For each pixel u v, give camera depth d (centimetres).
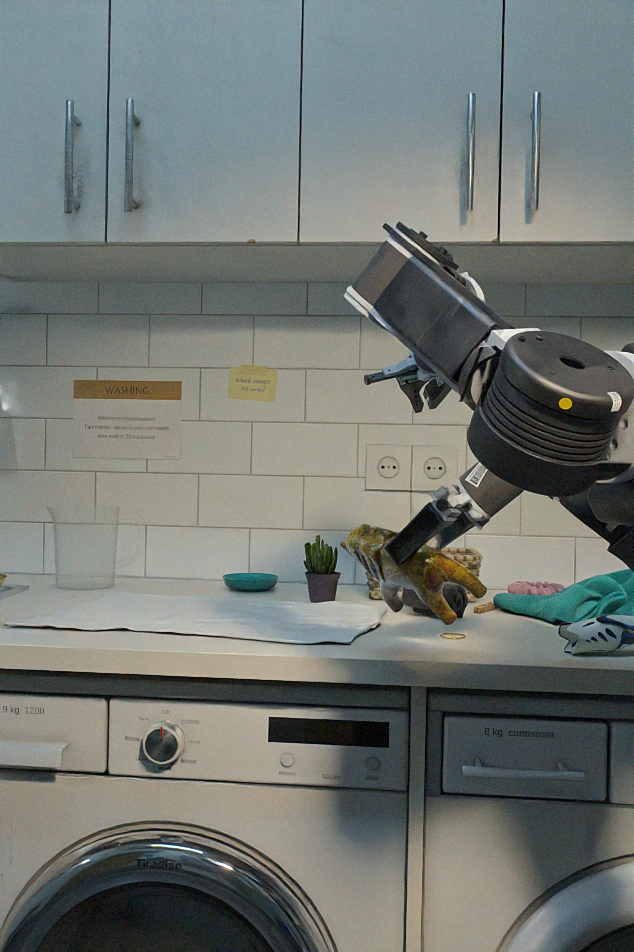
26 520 180.9
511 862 114.2
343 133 141.8
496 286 171.8
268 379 175.9
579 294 170.4
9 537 181.3
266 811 117.5
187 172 144.2
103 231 145.6
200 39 143.7
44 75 146.1
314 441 175.4
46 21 145.9
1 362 180.9
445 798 114.8
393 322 79.8
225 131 143.5
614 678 107.8
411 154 140.9
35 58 146.2
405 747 115.3
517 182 139.5
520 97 139.2
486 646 119.3
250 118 143.1
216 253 151.1
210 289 176.8
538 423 66.9
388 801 116.0
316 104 142.1
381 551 104.6
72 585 166.6
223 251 149.5
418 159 140.8
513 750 113.6
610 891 109.2
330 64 141.8
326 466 175.2
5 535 181.3
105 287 178.7
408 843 114.4
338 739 116.0
